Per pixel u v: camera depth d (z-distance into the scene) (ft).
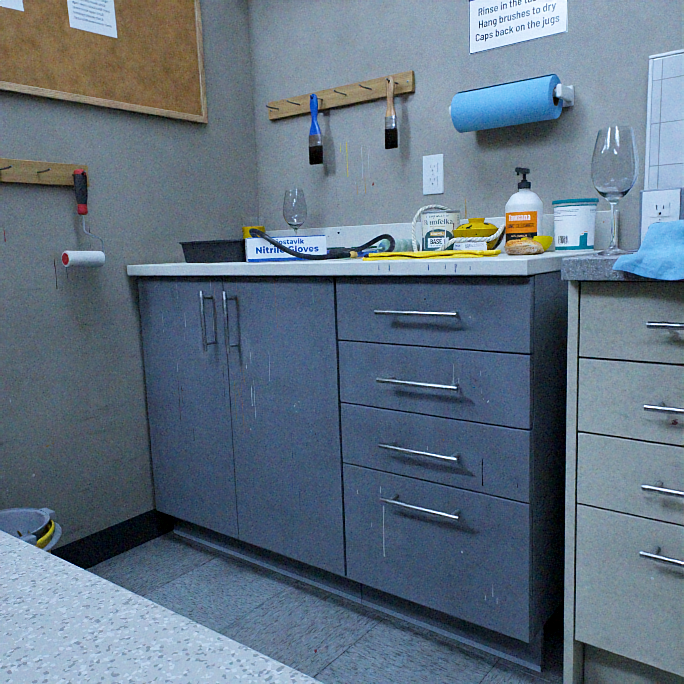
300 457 5.555
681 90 5.067
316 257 5.606
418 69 6.440
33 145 5.789
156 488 6.923
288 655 4.966
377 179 6.908
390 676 4.686
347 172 7.130
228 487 6.194
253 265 5.452
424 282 4.573
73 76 5.995
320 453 5.406
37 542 5.077
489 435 4.428
